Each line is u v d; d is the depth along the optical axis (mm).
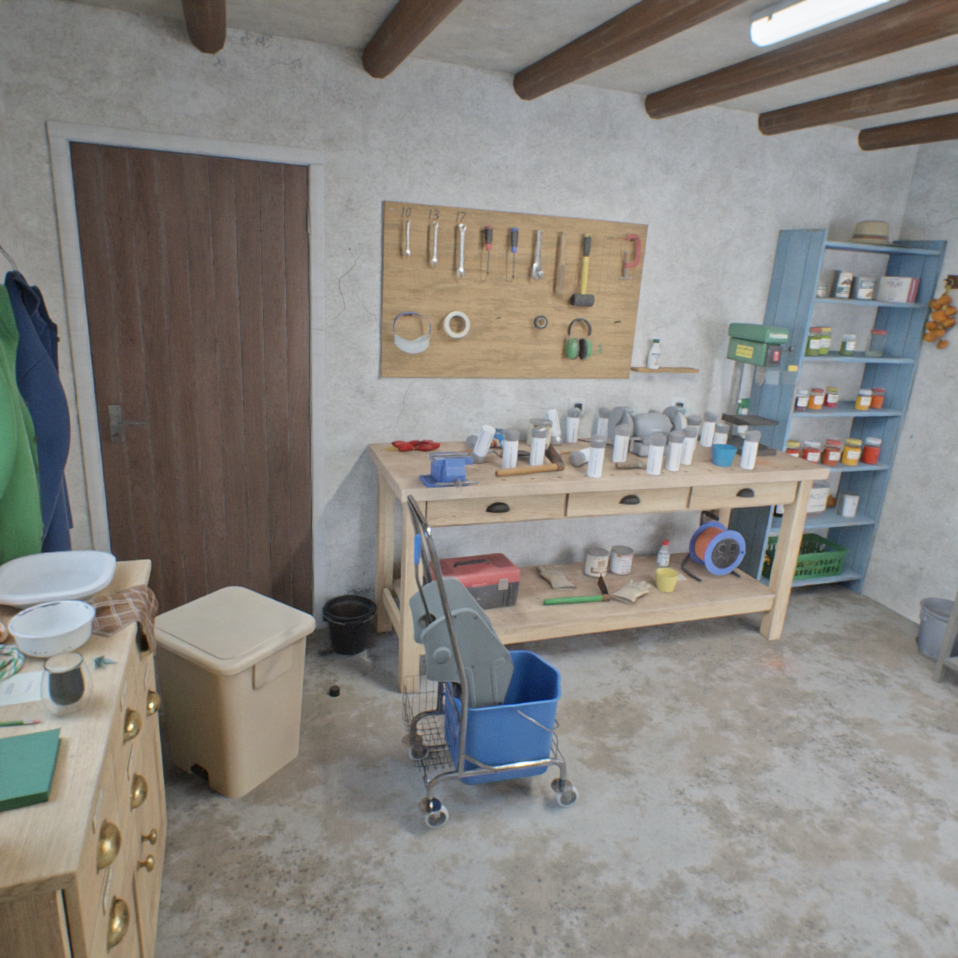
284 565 3175
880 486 3877
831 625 3661
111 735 1213
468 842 2148
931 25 1841
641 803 2350
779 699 2984
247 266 2755
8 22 2299
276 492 3063
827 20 1833
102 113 2454
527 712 2178
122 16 2393
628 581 3385
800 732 2774
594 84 2949
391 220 2861
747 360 3318
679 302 3436
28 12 2308
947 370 3530
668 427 3208
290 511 3110
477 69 2814
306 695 2808
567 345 3233
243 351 2845
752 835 2245
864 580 4051
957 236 3452
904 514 3790
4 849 954
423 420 3182
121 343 2691
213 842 2089
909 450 3747
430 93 2783
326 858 2059
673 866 2108
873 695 3057
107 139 2473
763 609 3422
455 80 2799
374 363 3031
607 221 3169
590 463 2823
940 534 3600
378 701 2799
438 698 2428
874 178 3593
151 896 1731
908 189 3684
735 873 2098
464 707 2083
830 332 3796
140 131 2496
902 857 2196
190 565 3035
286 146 2672
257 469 3006
